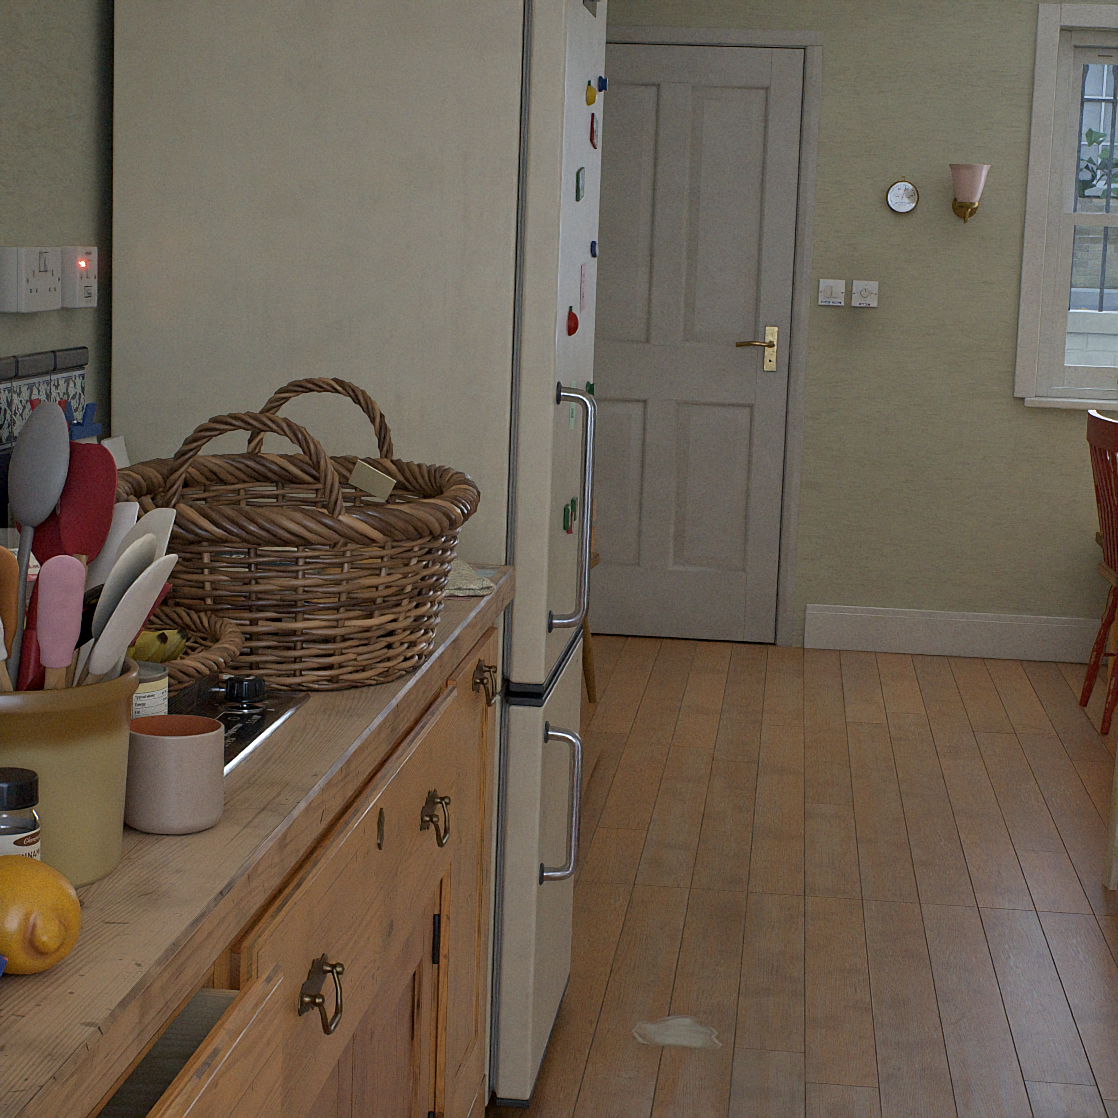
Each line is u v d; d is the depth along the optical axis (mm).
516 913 3260
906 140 7130
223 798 1722
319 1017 1944
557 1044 3679
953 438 7251
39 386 2973
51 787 1513
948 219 7152
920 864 4836
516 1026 3285
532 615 3192
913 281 7192
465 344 3146
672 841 4950
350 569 2396
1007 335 7184
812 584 7372
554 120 3087
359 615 2224
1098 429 6210
